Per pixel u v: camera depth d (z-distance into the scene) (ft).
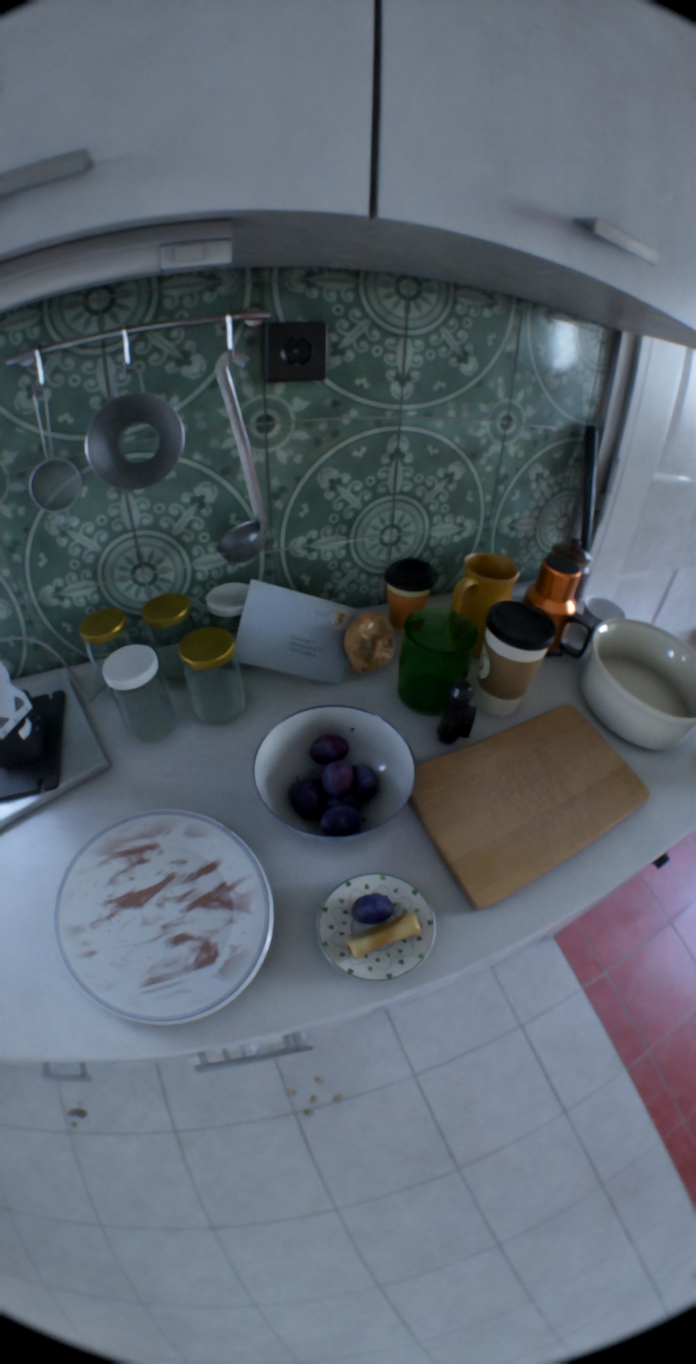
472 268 1.132
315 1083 2.688
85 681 2.113
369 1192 1.845
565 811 1.555
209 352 1.494
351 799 1.556
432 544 2.516
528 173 0.534
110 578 1.996
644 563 3.165
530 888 1.384
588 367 1.989
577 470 2.470
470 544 2.604
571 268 0.732
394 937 1.190
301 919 1.317
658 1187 1.229
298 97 0.350
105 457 1.457
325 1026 2.359
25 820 1.488
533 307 1.685
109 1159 1.800
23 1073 2.240
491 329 1.737
